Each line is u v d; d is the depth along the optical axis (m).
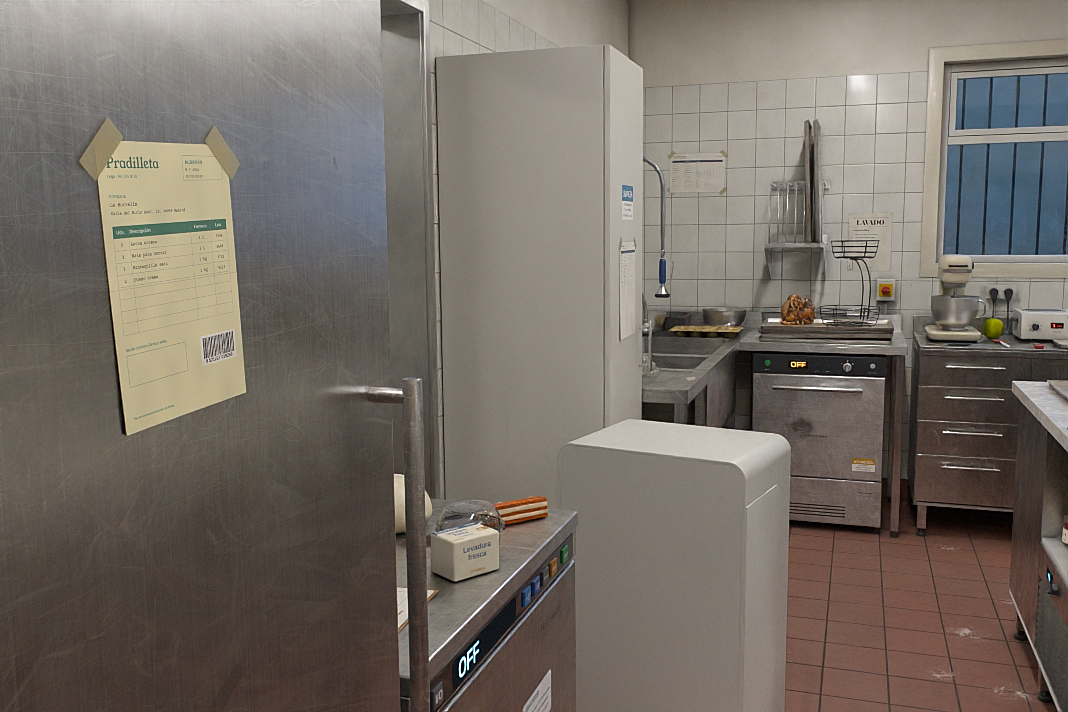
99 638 0.681
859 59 4.909
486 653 1.409
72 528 0.654
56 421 0.638
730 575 2.351
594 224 2.802
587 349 2.856
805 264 5.114
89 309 0.663
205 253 0.777
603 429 2.715
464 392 3.002
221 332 0.800
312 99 0.922
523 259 2.886
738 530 2.327
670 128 5.256
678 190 5.281
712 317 5.058
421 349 2.924
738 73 5.108
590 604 2.569
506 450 2.980
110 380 0.683
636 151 3.083
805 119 5.026
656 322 4.903
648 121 5.290
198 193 0.766
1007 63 4.768
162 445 0.737
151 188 0.715
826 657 3.237
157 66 0.719
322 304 0.951
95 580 0.676
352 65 0.992
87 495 0.666
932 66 4.795
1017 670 3.132
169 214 0.735
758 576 2.418
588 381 2.867
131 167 0.695
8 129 0.595
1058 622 2.594
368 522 1.056
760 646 2.466
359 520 1.036
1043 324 4.440
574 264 2.837
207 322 0.782
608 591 2.536
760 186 5.140
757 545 2.396
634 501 2.465
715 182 5.212
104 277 0.675
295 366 0.909
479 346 2.967
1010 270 4.794
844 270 5.055
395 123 2.860
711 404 3.815
